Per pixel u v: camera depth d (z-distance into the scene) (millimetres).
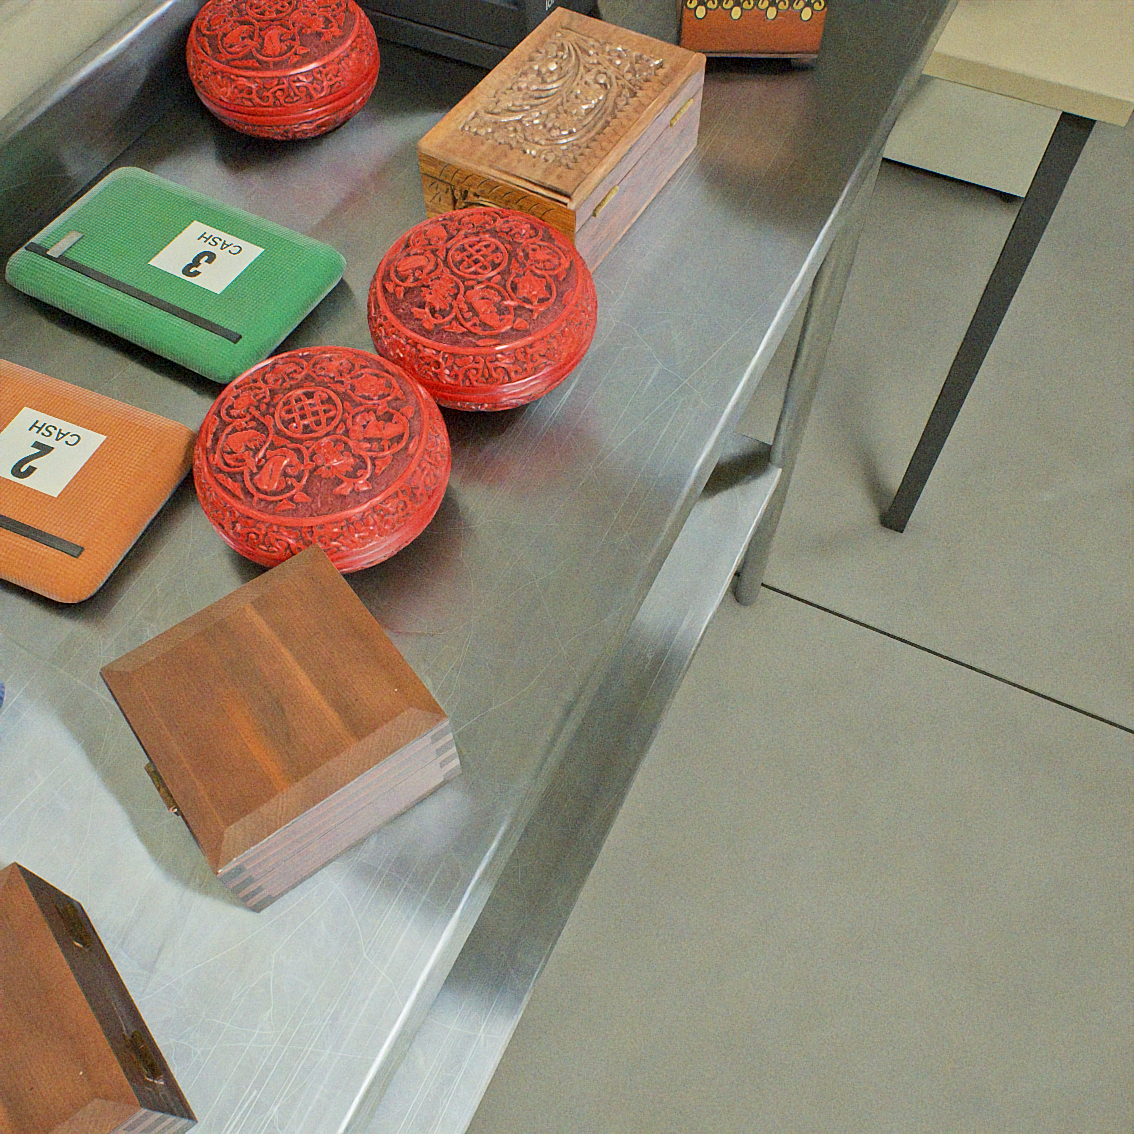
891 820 1357
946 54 987
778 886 1314
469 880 425
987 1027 1227
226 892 423
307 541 458
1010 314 1827
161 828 437
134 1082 339
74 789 446
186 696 402
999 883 1314
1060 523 1597
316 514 454
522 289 512
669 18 741
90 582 484
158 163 663
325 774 386
